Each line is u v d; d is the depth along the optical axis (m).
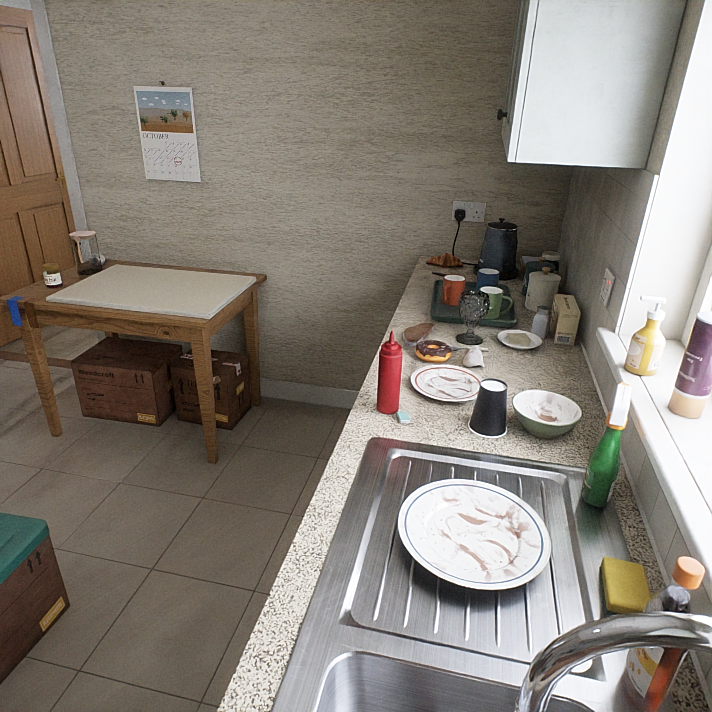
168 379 2.871
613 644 0.384
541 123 1.301
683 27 1.151
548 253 2.138
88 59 2.560
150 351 2.903
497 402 1.201
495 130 2.301
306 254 2.729
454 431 1.250
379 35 2.248
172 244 2.874
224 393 2.740
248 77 2.433
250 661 0.736
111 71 2.559
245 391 2.921
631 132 1.267
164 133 2.615
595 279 1.634
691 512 0.774
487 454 1.166
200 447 2.692
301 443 2.744
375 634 0.774
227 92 2.481
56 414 2.709
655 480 0.977
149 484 2.434
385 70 2.298
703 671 0.730
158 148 2.654
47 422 2.858
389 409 1.300
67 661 1.680
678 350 1.272
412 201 2.502
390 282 2.692
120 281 2.573
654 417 1.002
